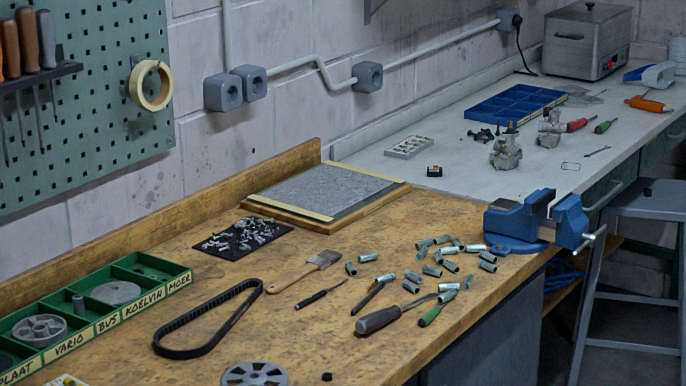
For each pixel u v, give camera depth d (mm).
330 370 1726
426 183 2547
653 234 3794
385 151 2726
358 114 2755
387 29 2782
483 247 2129
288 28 2429
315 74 2557
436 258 2088
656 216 3005
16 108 1810
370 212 2328
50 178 1906
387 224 2273
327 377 1691
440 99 3074
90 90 1970
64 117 1903
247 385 1633
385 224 2273
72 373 1727
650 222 3786
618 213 3032
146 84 2056
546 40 3352
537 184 2532
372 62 2705
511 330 2180
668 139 3133
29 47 1753
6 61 1735
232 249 2152
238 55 2302
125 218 2121
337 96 2656
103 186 2051
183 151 2221
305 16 2473
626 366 3434
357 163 2681
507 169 2615
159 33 2087
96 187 2036
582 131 2893
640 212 3013
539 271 2261
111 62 1968
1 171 1812
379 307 1925
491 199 2448
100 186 2044
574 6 3447
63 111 1898
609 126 2918
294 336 1830
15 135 1820
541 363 3457
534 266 2128
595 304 3830
